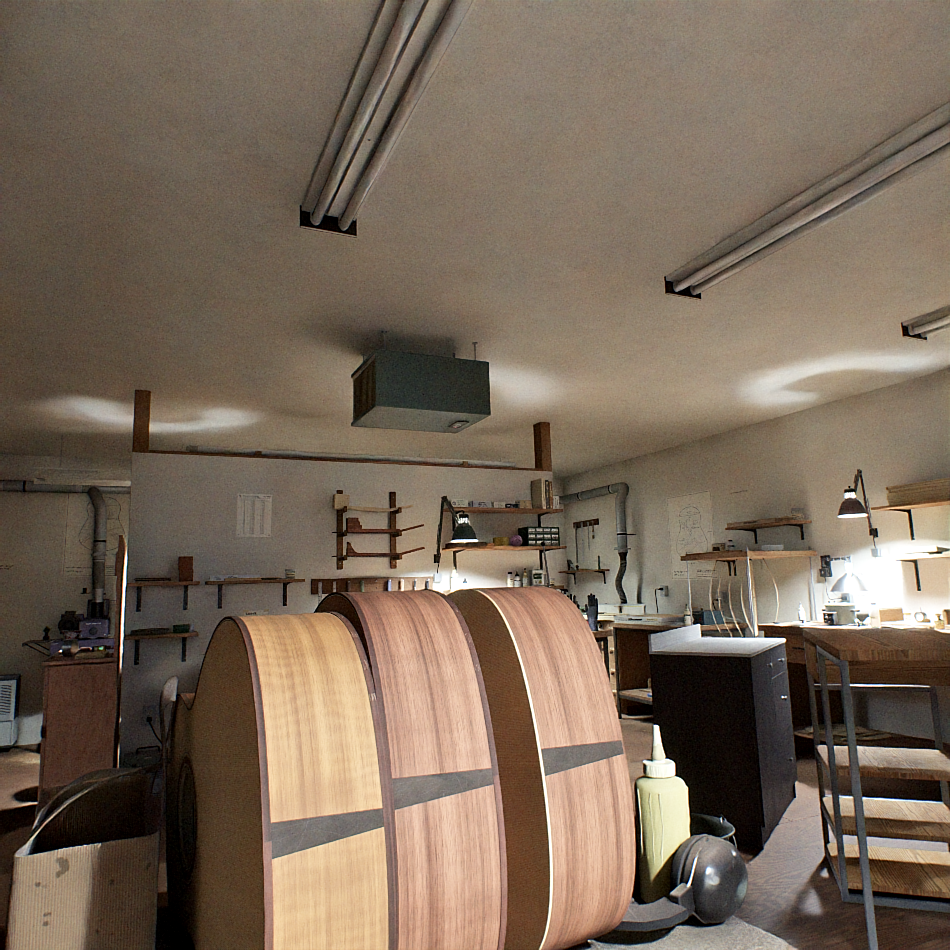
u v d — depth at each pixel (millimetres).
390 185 2249
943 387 4494
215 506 4481
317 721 594
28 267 2732
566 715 745
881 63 1776
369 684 633
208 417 5144
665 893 866
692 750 3407
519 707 744
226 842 637
